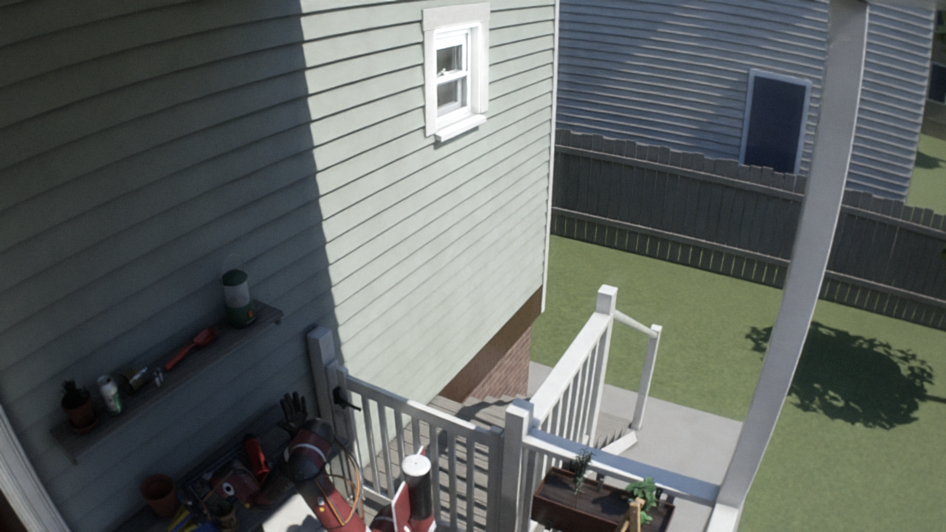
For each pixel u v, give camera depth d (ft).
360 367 10.155
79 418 5.013
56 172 4.789
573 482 7.012
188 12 5.716
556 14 14.044
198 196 6.530
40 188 4.650
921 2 1.629
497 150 12.984
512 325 15.877
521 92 13.398
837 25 3.879
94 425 5.151
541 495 6.840
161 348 6.425
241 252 7.292
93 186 5.226
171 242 6.312
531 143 14.527
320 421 5.508
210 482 5.867
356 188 9.086
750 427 5.617
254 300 7.551
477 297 13.635
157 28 5.414
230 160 6.823
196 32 5.852
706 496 6.283
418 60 9.659
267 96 7.071
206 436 7.271
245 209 7.229
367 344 10.192
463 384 13.994
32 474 4.810
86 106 4.944
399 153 9.824
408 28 9.259
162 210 6.055
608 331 10.047
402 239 10.455
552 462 9.203
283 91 7.287
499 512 8.169
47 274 4.920
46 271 4.909
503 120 12.881
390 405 8.467
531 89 13.826
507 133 13.198
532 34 13.190
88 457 5.607
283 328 8.294
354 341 9.899
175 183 6.175
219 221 6.892
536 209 15.699
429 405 12.583
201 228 6.668
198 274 6.735
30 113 4.368
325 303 9.010
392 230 10.200
